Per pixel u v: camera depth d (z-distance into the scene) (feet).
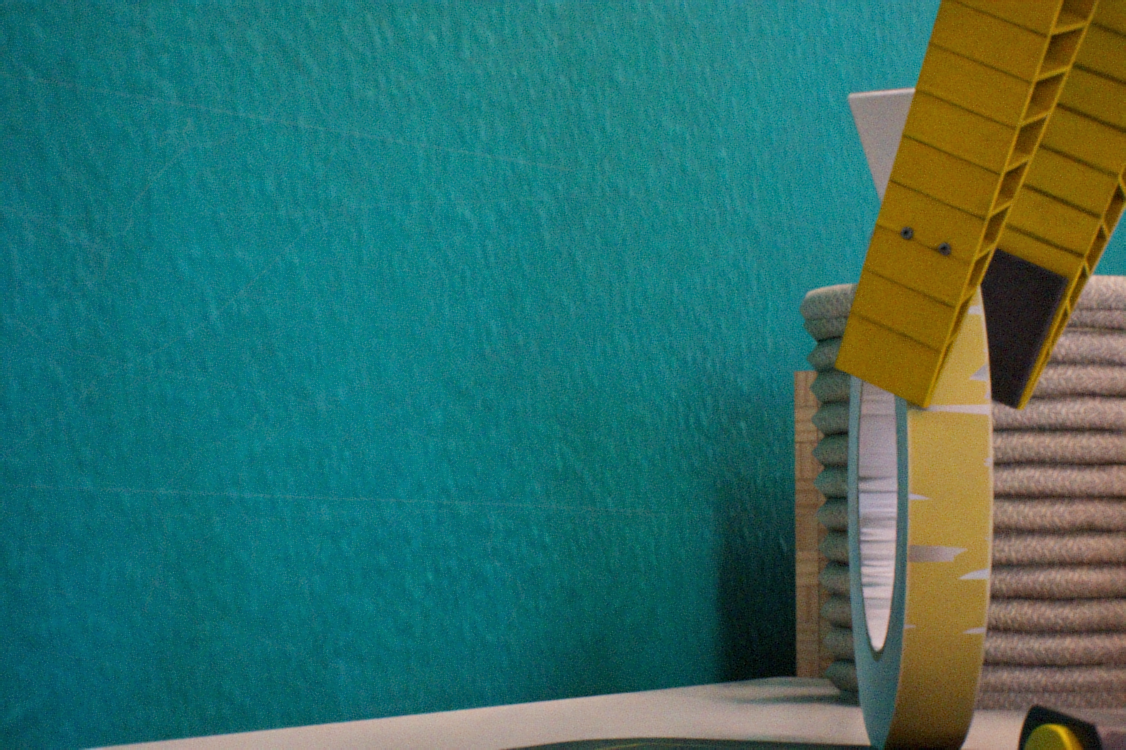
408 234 3.038
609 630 3.355
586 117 3.344
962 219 1.981
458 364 3.109
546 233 3.265
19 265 2.540
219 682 2.755
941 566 2.036
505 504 3.179
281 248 2.855
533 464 3.229
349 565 2.935
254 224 2.820
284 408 2.852
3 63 2.530
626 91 3.421
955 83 1.968
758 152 3.693
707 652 3.547
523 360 3.217
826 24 3.864
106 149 2.640
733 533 3.610
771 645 3.686
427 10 3.079
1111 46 2.154
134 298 2.667
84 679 2.596
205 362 2.751
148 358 2.682
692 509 3.526
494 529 3.159
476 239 3.145
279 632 2.835
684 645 3.500
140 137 2.681
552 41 3.286
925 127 1.985
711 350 3.576
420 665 3.035
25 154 2.550
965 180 1.975
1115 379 2.768
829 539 2.899
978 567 2.037
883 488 2.351
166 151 2.711
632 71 3.434
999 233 2.002
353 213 2.957
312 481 2.887
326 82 2.925
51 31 2.583
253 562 2.804
